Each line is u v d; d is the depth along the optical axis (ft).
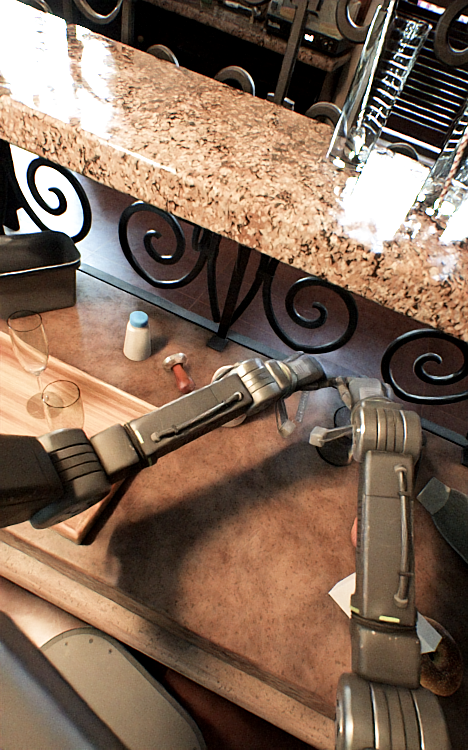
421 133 8.608
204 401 1.791
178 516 2.311
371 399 1.751
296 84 7.476
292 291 2.901
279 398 2.118
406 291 1.329
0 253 2.856
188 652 2.199
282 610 2.119
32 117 1.422
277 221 1.337
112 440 1.599
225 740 3.268
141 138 1.456
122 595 2.043
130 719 2.605
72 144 1.434
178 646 2.206
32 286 2.831
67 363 2.821
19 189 3.260
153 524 2.251
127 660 2.795
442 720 1.121
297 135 1.867
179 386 2.807
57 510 1.368
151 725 2.609
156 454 1.689
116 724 2.574
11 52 1.716
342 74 8.550
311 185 1.533
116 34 8.062
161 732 2.598
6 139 1.525
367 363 6.675
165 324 3.291
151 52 2.223
